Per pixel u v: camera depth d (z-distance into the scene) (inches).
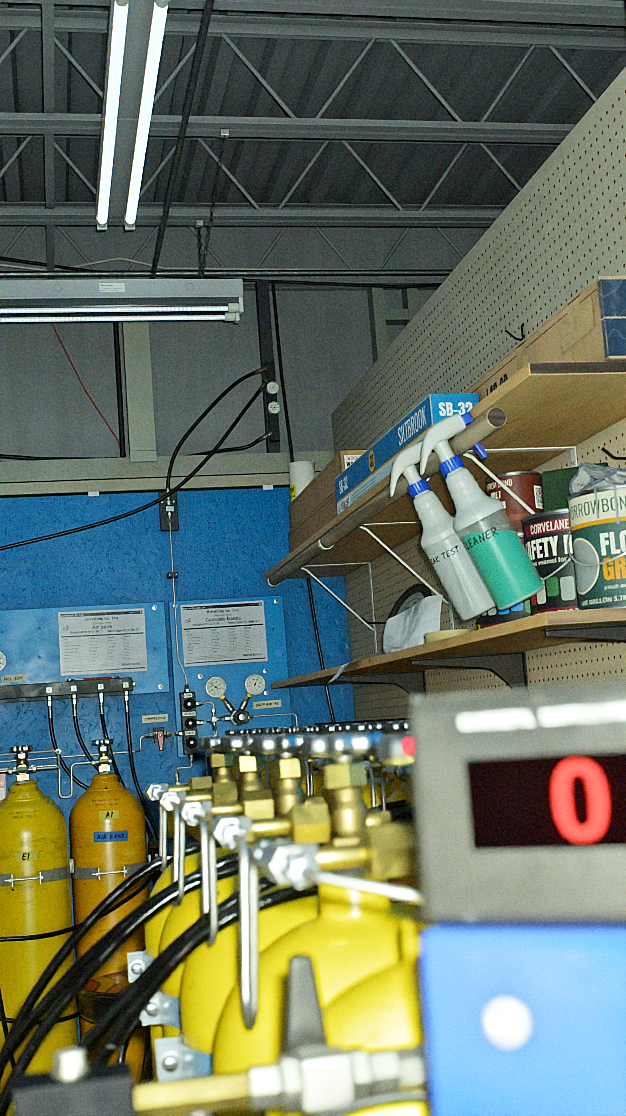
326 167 171.59
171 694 168.19
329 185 177.42
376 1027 27.41
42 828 141.41
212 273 172.59
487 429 78.42
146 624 168.04
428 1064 24.37
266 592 172.48
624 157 86.28
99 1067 23.81
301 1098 23.80
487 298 113.97
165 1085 23.57
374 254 189.34
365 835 29.56
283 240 187.22
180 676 167.97
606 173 89.12
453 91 154.93
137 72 115.38
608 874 18.92
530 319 104.26
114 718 166.36
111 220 154.03
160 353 180.30
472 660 108.58
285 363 183.68
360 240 189.32
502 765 19.82
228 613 170.28
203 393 181.22
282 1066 23.91
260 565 172.82
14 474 168.12
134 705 167.08
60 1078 23.14
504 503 98.09
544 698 19.63
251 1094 23.75
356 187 179.92
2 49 135.94
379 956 36.64
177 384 180.53
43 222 152.82
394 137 137.21
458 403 96.79
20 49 139.04
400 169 177.47
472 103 159.49
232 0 109.03
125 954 152.05
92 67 144.02
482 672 120.18
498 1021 19.27
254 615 170.91
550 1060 19.01
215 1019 45.26
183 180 174.83
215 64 142.70
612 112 87.70
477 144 164.83
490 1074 19.43
